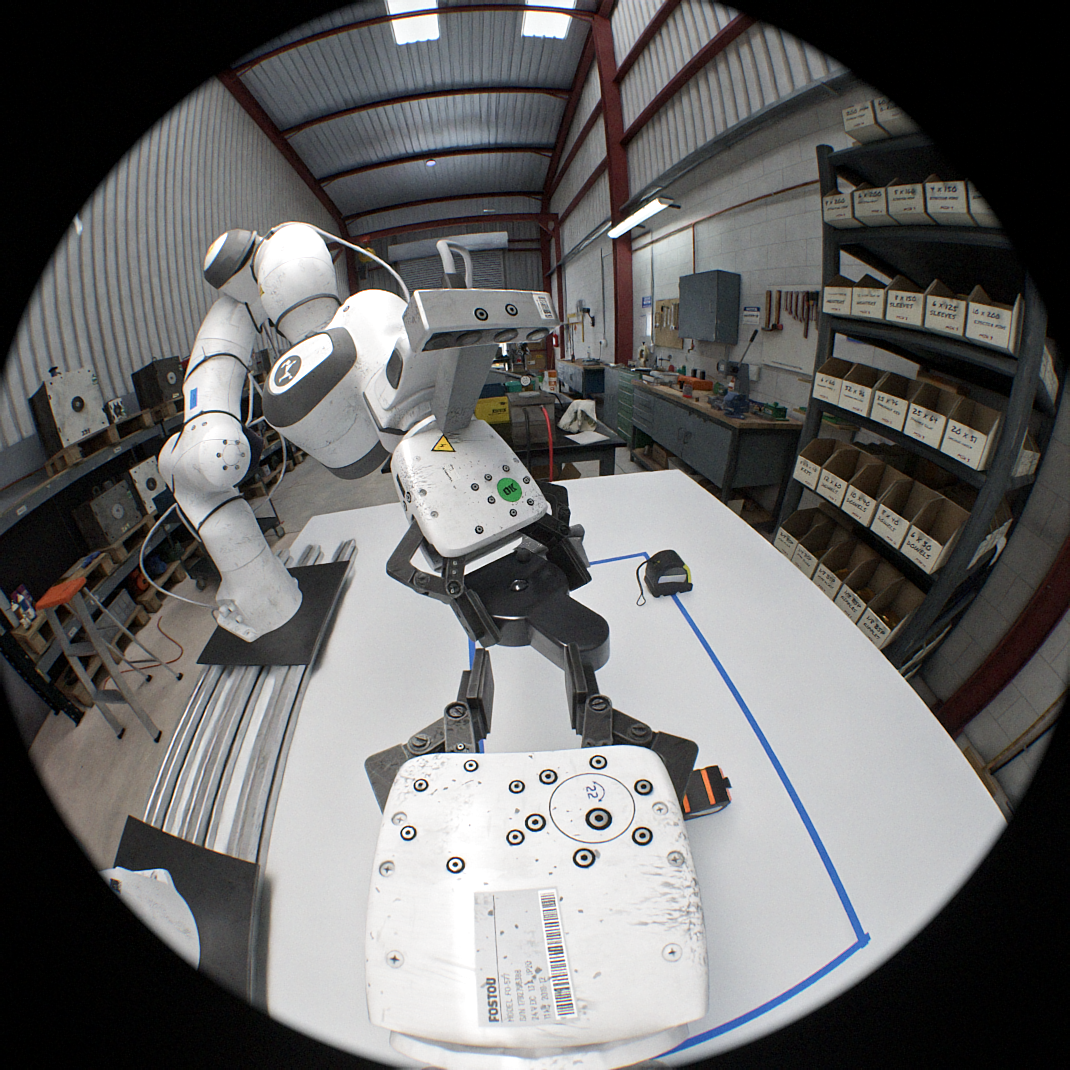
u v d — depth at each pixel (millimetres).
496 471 257
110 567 1327
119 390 1663
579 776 95
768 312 1865
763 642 503
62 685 767
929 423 467
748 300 2054
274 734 350
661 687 462
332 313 342
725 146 1413
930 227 270
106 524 1360
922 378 593
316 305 319
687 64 1065
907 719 297
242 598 470
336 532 908
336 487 3580
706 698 434
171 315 2162
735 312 2205
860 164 375
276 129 2448
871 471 757
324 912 185
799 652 469
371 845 272
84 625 667
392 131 3721
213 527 410
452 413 225
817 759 309
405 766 101
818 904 150
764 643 501
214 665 436
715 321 2246
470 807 84
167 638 1532
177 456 330
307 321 327
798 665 448
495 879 60
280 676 438
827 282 682
